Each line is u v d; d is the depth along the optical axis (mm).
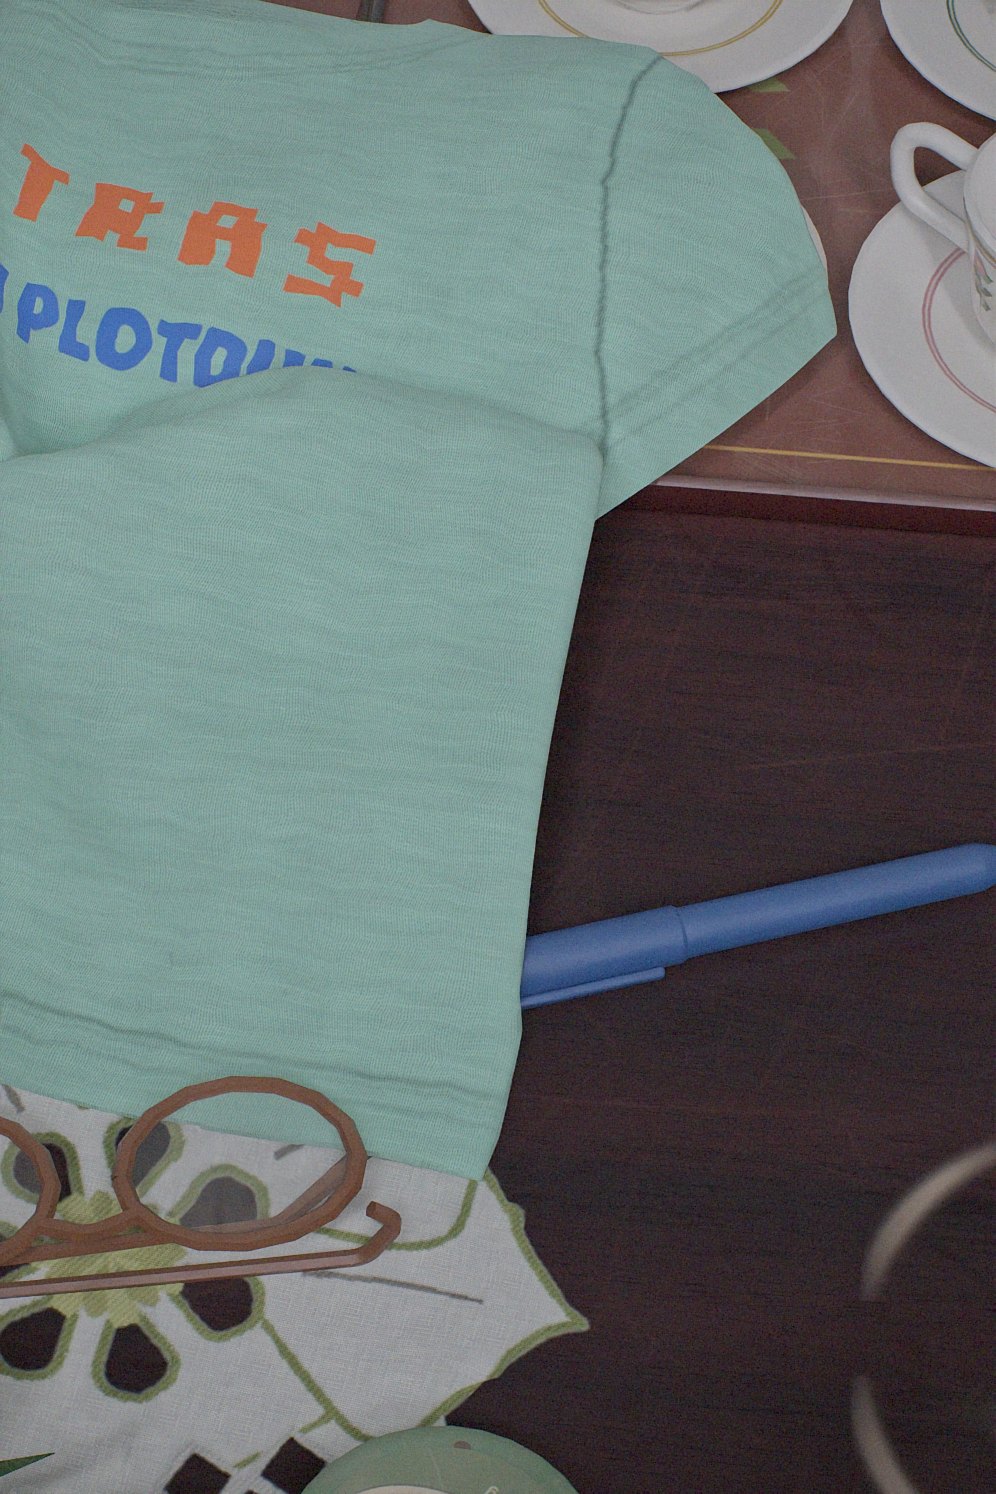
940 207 903
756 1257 762
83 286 856
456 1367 746
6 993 796
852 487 882
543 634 812
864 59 973
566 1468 733
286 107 882
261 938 791
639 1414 740
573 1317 753
